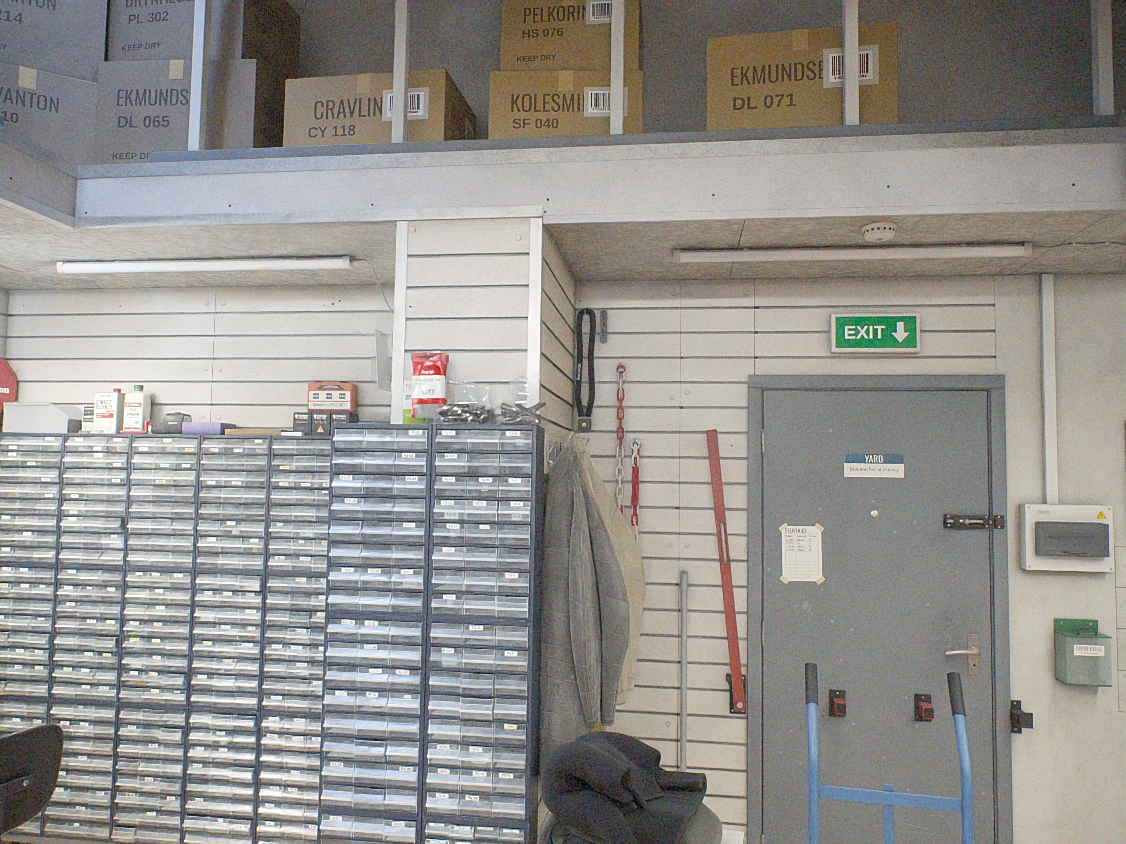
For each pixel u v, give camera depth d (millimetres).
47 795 2227
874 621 3204
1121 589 3092
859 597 3217
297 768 3317
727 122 2769
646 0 3508
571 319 3333
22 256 3186
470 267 2608
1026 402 3180
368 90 2963
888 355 3260
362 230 2766
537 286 2572
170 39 3030
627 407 3396
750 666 3239
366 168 2664
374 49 3660
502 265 2594
